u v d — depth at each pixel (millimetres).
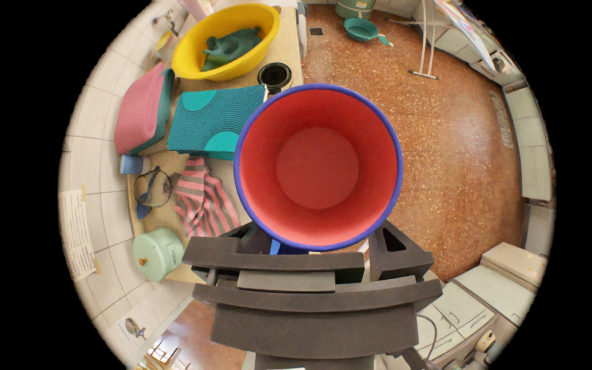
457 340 592
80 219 164
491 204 1344
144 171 407
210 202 417
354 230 109
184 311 1398
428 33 1039
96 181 246
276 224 114
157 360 1007
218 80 396
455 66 1229
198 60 392
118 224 338
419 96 1268
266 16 323
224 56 364
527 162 1039
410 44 1221
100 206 263
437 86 1257
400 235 103
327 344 51
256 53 314
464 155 1306
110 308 188
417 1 766
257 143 118
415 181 1320
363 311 58
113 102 260
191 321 1408
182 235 445
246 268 74
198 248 84
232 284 76
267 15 317
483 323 571
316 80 1260
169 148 317
